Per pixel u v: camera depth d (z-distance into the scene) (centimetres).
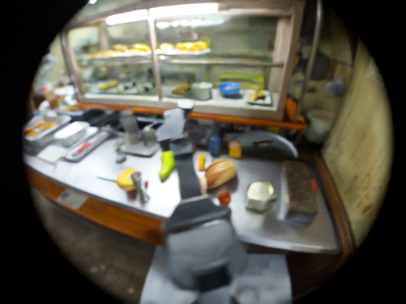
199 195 26.3
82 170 67.9
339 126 55.8
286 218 47.9
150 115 182.7
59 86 209.7
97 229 134.0
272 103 76.1
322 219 48.0
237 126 256.9
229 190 59.5
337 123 57.4
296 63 199.6
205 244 20.2
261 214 51.0
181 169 29.7
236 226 47.8
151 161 73.5
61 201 87.7
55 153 76.3
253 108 69.1
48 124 100.2
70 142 81.9
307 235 44.1
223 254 18.4
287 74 57.9
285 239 43.7
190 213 23.6
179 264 17.5
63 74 363.2
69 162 72.3
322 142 213.3
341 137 53.6
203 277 17.5
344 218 41.6
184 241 20.7
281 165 70.6
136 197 56.7
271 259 53.2
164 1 53.5
